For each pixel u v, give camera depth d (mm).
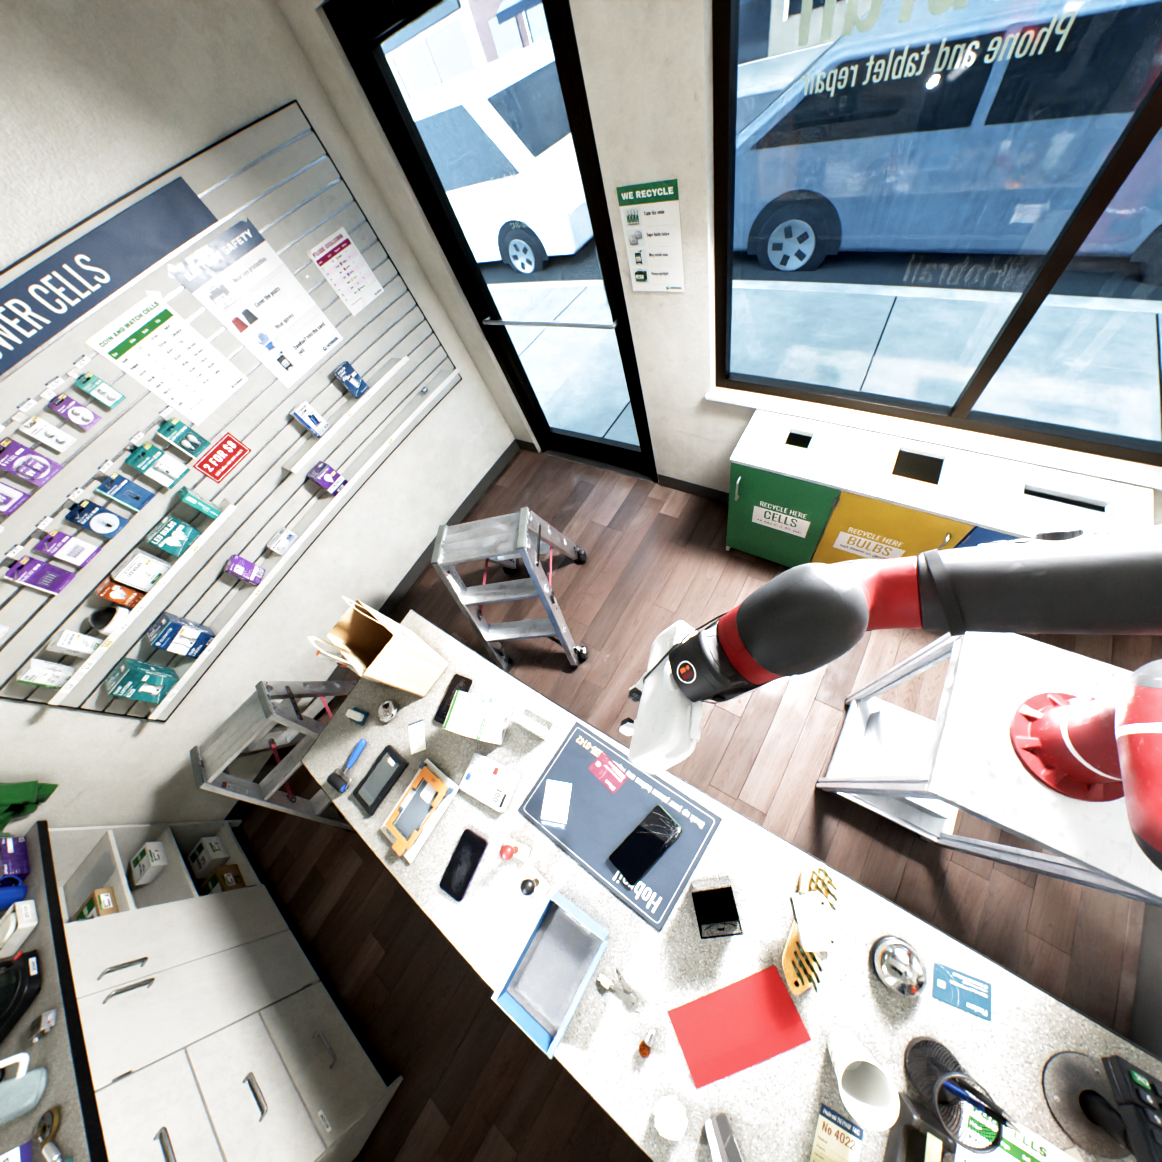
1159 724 414
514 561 2365
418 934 1595
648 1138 576
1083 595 278
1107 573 268
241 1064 1105
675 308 1392
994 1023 533
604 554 2299
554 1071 1260
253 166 1225
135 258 1091
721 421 1744
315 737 1577
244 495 1608
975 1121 490
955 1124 495
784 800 1488
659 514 2328
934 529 1217
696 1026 631
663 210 1125
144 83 982
